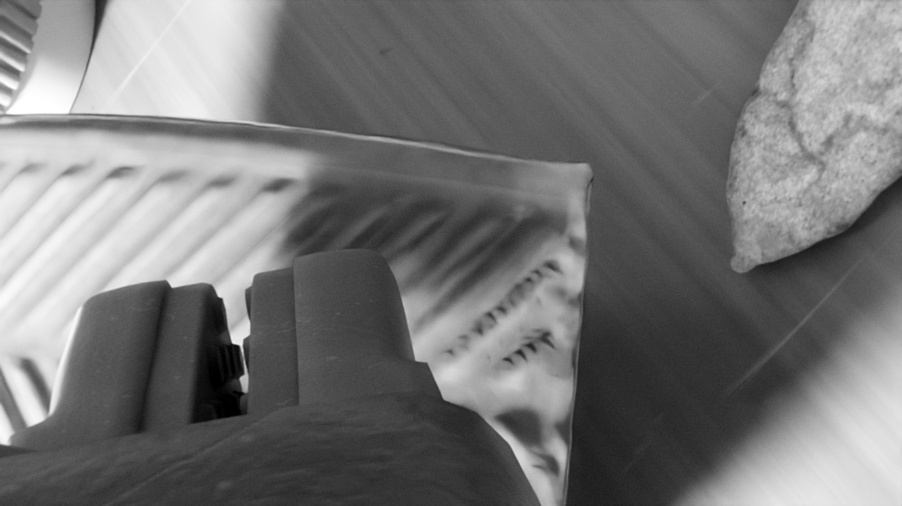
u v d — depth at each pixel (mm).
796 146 170
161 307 93
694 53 190
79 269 118
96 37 271
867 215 171
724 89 186
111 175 119
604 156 195
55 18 261
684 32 192
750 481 172
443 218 115
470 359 112
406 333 89
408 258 114
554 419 112
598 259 192
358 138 118
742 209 173
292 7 240
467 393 112
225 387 96
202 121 121
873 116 165
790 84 173
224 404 90
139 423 78
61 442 75
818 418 169
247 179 117
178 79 254
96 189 119
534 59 206
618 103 196
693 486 176
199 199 116
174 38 257
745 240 172
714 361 178
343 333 84
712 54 188
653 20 195
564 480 111
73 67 267
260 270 114
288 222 114
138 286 96
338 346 83
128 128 121
